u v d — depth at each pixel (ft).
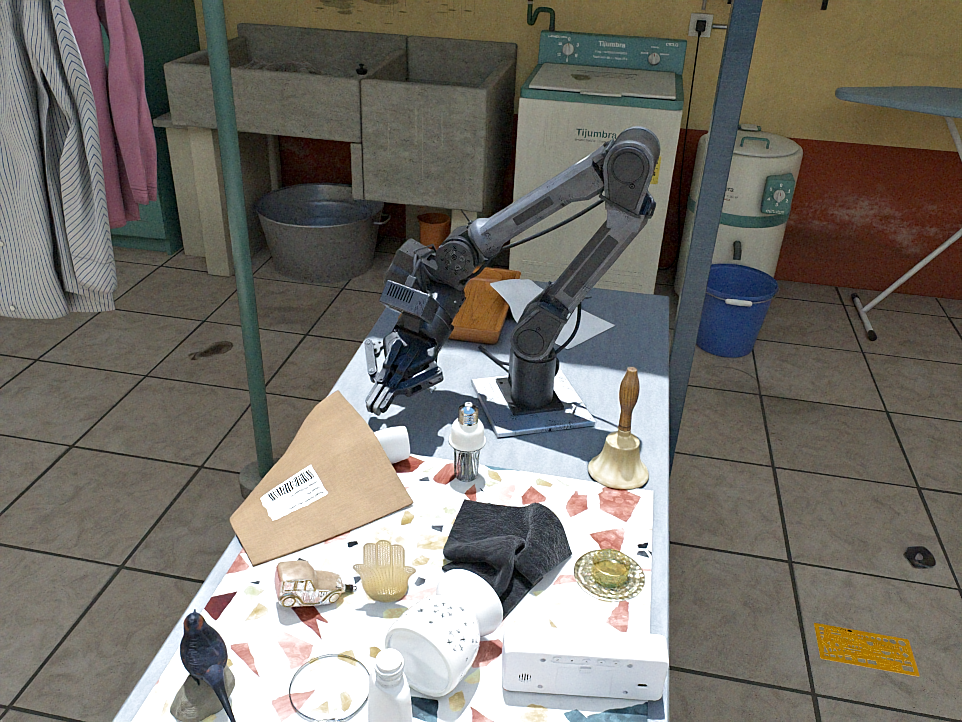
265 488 3.531
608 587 3.115
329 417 3.810
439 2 11.068
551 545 3.166
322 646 2.836
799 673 6.041
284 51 11.586
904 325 10.910
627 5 10.636
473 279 5.404
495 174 10.631
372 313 10.663
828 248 11.644
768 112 10.930
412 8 11.173
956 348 10.411
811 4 10.225
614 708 2.667
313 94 9.716
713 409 9.014
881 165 10.972
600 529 3.394
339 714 2.612
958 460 8.372
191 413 8.592
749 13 4.923
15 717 5.508
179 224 12.082
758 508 7.613
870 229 11.404
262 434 7.228
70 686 5.729
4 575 6.583
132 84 4.886
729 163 5.368
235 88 9.869
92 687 5.728
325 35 11.366
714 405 9.084
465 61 11.167
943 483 8.039
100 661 5.915
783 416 8.947
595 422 4.046
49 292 5.034
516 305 4.964
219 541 6.995
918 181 10.979
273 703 2.638
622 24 10.757
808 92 10.717
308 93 9.722
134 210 5.368
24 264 4.994
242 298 6.564
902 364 10.011
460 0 11.004
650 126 9.363
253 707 2.623
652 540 3.368
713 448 8.391
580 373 4.476
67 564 6.708
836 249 11.629
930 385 9.611
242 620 2.921
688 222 10.648
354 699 2.661
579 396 4.278
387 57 10.709
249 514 3.394
